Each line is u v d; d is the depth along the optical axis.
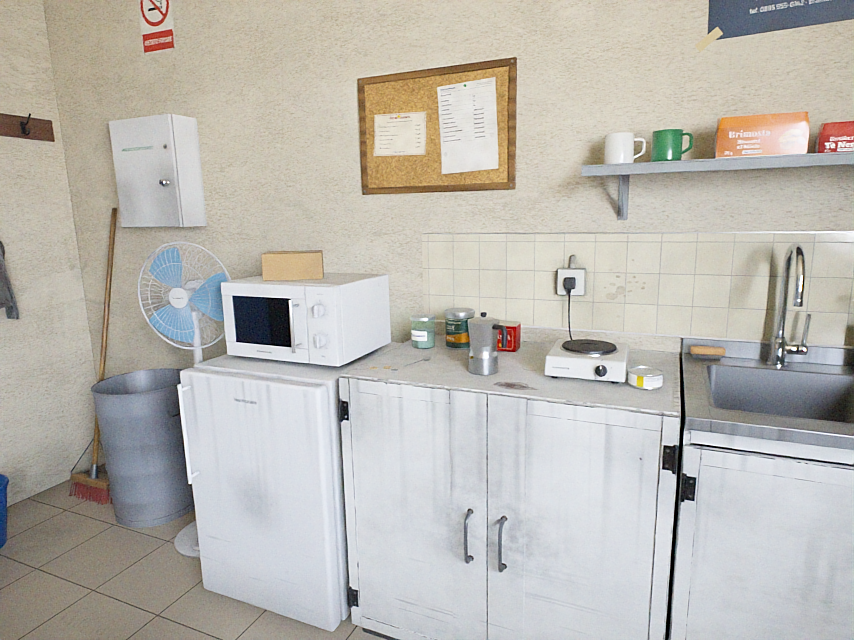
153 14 2.358
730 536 1.240
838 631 1.185
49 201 2.695
